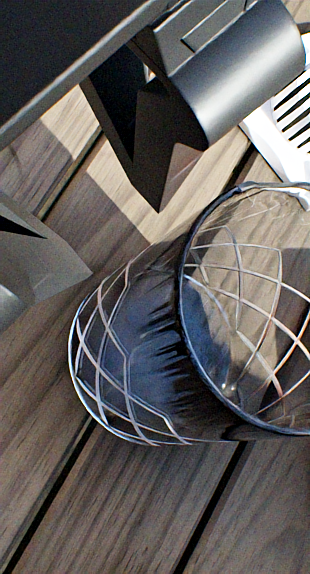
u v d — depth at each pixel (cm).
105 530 38.7
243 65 11.1
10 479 37.6
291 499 42.6
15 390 38.6
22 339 39.2
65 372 39.7
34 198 40.9
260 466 42.4
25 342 39.3
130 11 7.0
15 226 16.2
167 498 40.1
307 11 50.0
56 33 7.1
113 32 7.0
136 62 15.4
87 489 38.8
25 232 16.4
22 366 39.0
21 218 16.1
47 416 38.9
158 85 12.4
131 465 39.8
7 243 13.3
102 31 7.0
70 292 40.6
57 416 39.1
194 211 44.1
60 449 38.8
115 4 7.0
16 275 12.2
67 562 37.7
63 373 39.6
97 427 39.9
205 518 41.6
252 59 11.2
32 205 40.8
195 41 10.8
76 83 7.2
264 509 41.9
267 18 11.1
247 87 11.3
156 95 12.1
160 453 40.5
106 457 39.5
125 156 17.1
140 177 17.3
